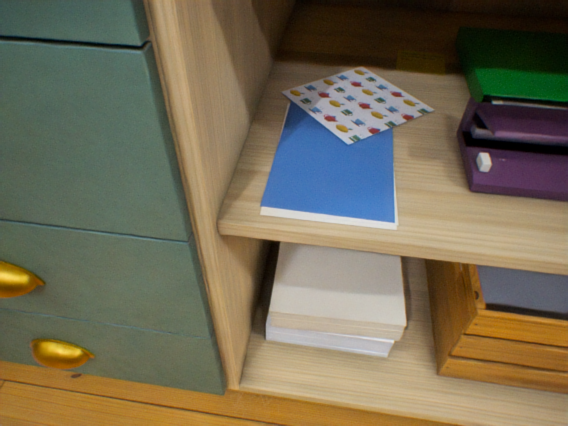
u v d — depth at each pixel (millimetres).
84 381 795
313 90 608
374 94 602
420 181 473
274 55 674
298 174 477
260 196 453
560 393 688
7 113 326
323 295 690
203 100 343
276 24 660
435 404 675
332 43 724
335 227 423
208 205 393
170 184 355
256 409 762
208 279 481
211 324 541
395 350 739
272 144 519
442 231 420
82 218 406
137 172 350
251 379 701
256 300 786
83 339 607
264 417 752
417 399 681
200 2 311
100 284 489
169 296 486
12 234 443
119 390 783
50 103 313
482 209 443
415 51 703
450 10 835
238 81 454
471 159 470
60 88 302
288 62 673
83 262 461
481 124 488
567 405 676
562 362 620
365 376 706
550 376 654
